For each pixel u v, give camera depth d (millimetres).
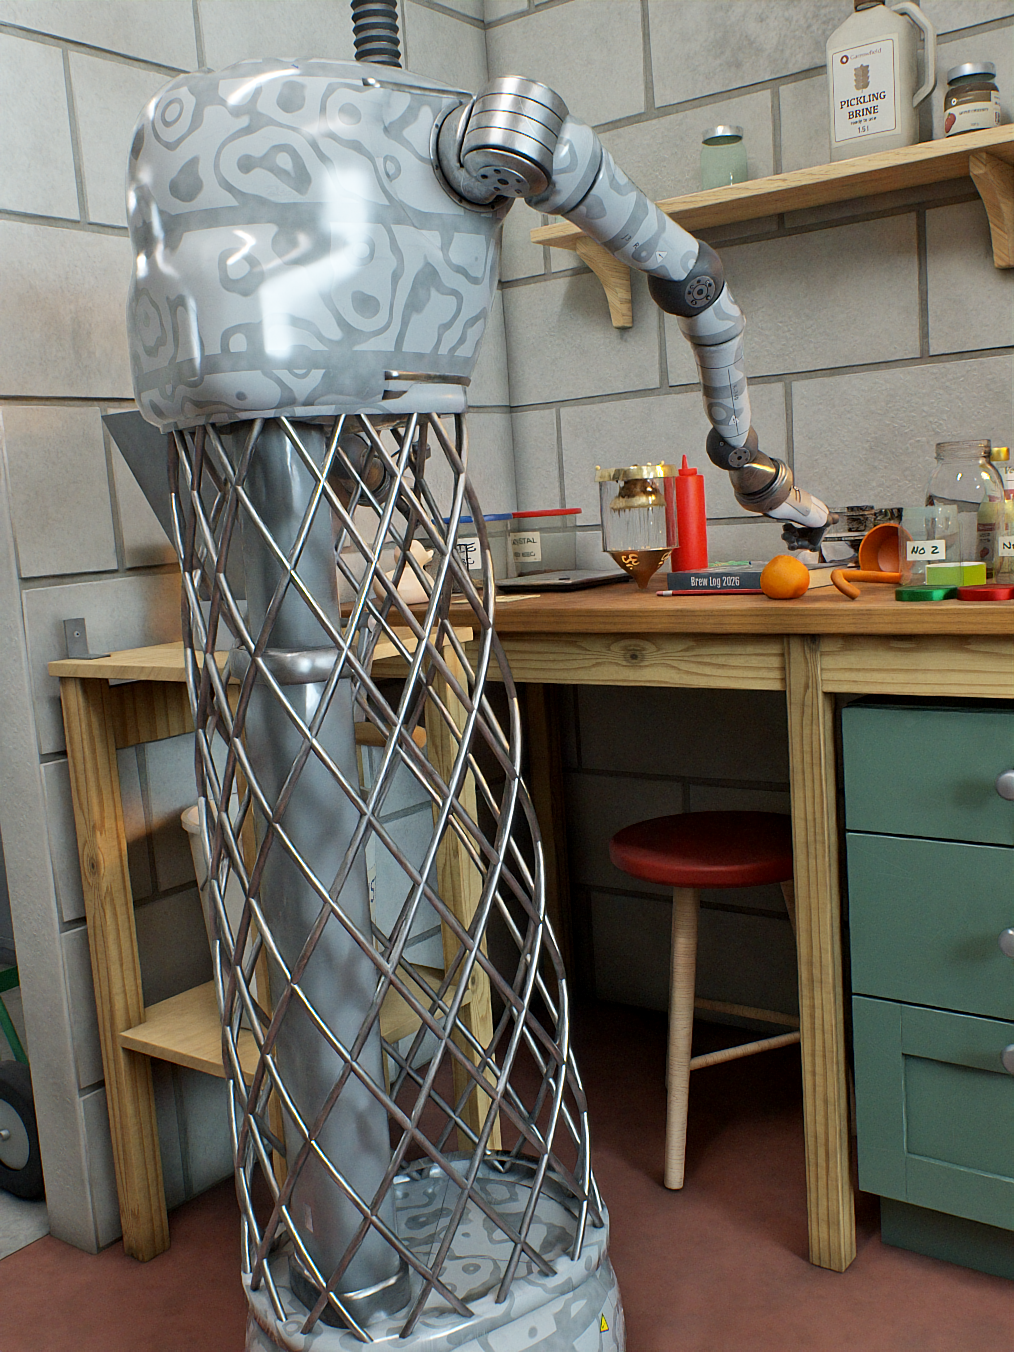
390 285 1146
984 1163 1529
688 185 2188
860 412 2071
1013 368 1926
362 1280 1288
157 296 1143
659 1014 2545
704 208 2020
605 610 1666
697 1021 2499
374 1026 1278
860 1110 1605
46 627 1698
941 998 1522
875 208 2011
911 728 1496
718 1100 2107
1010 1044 1482
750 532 2214
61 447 1709
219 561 1167
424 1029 1529
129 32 1775
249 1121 1267
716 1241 1715
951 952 1507
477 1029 1798
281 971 1192
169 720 1777
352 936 1186
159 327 1153
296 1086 1288
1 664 1709
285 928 1260
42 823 1707
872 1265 1639
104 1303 1672
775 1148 1943
